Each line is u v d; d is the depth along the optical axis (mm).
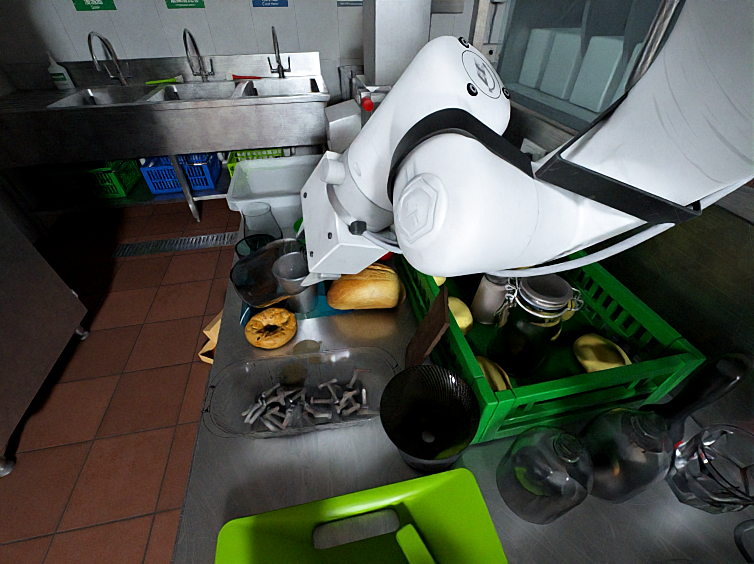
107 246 2178
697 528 365
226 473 411
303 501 388
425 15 636
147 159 2338
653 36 209
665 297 480
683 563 335
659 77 162
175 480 1119
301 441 441
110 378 1420
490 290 533
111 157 2012
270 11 2222
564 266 216
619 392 424
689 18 134
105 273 1964
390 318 610
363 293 569
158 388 1384
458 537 346
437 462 408
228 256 2089
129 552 970
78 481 1114
